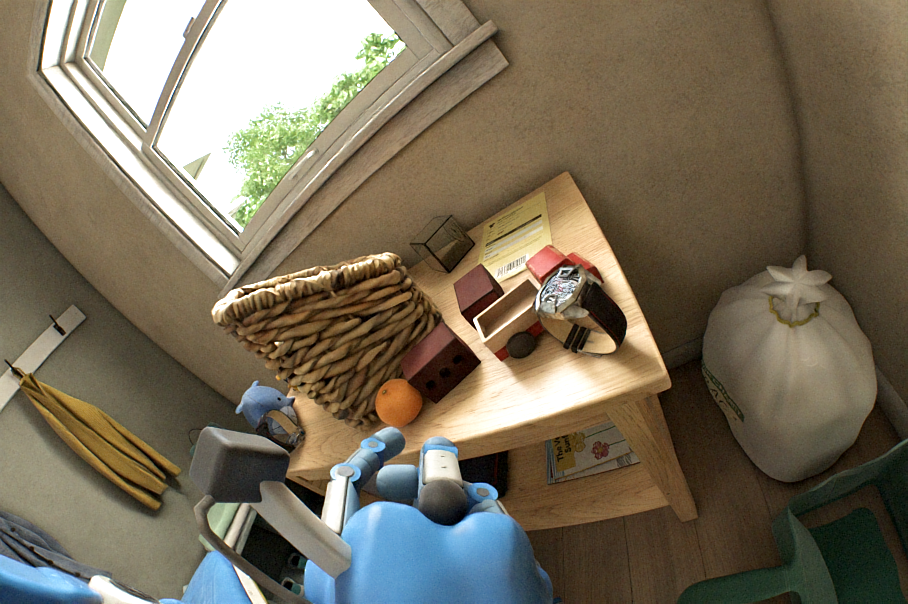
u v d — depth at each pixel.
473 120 0.572
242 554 1.143
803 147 0.446
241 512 1.029
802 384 0.360
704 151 0.523
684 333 0.818
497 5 0.439
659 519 0.638
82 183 0.750
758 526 0.465
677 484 0.433
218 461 0.070
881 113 0.221
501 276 0.485
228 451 0.072
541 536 0.808
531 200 0.598
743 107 0.450
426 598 0.074
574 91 0.510
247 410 0.559
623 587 0.573
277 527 0.081
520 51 0.483
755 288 0.490
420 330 0.450
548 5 0.426
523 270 0.455
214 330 1.114
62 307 0.956
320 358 0.382
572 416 0.268
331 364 0.390
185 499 1.094
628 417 0.313
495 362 0.368
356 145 0.590
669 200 0.601
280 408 0.579
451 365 0.372
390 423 0.369
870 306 0.392
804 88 0.358
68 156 0.685
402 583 0.077
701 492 0.611
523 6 0.434
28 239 0.875
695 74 0.441
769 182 0.521
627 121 0.524
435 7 0.445
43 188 0.779
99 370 1.020
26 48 0.441
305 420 0.592
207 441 0.075
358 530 0.094
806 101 0.371
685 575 0.504
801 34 0.293
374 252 0.791
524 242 0.509
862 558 0.258
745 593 0.257
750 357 0.456
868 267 0.372
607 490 0.628
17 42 0.422
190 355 1.283
